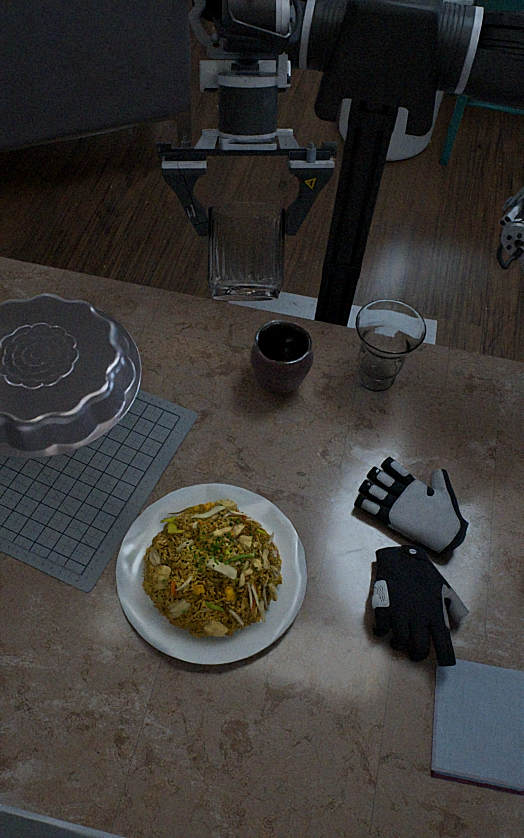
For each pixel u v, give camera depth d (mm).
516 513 1029
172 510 999
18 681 882
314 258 2372
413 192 2561
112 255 2343
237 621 900
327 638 925
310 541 994
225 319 1195
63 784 825
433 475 1036
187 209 758
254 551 917
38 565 957
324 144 740
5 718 859
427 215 2502
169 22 2022
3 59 1936
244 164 2604
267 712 875
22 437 1028
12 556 962
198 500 1008
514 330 2245
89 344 1095
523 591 968
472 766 850
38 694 875
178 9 2004
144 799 820
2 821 213
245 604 897
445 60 908
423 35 878
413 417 1108
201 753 848
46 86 2035
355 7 869
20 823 213
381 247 2411
